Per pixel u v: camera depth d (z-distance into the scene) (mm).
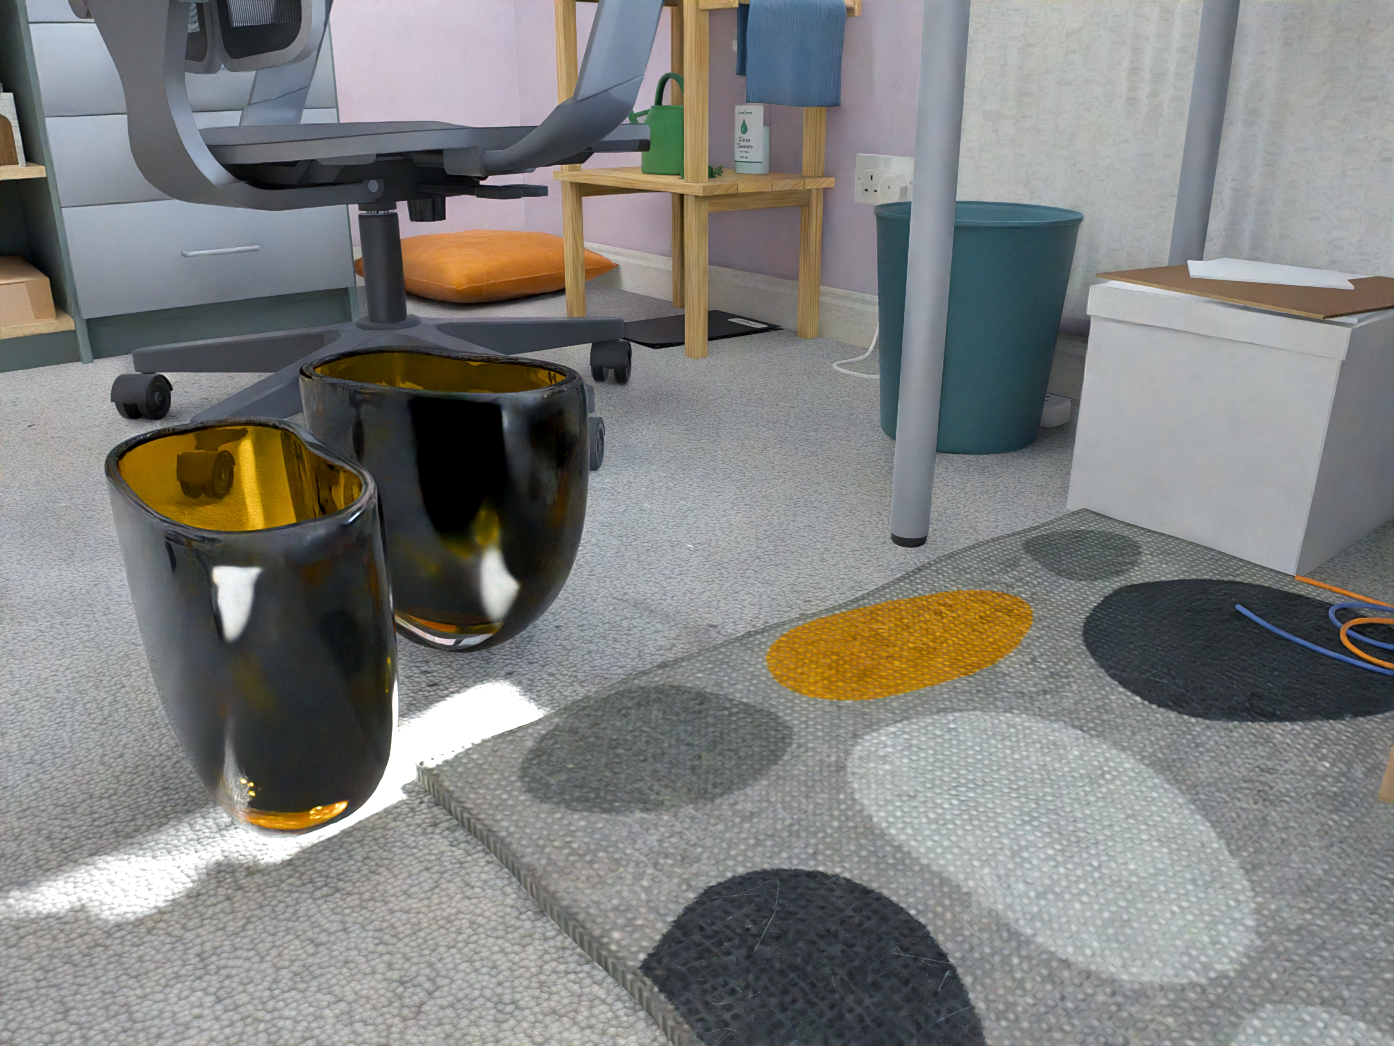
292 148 1175
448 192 1377
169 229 1894
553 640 922
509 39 2703
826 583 1029
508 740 758
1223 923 590
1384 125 1165
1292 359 980
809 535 1141
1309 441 985
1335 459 1007
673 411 1584
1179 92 1345
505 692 841
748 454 1396
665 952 568
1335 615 937
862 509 1212
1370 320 965
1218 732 772
